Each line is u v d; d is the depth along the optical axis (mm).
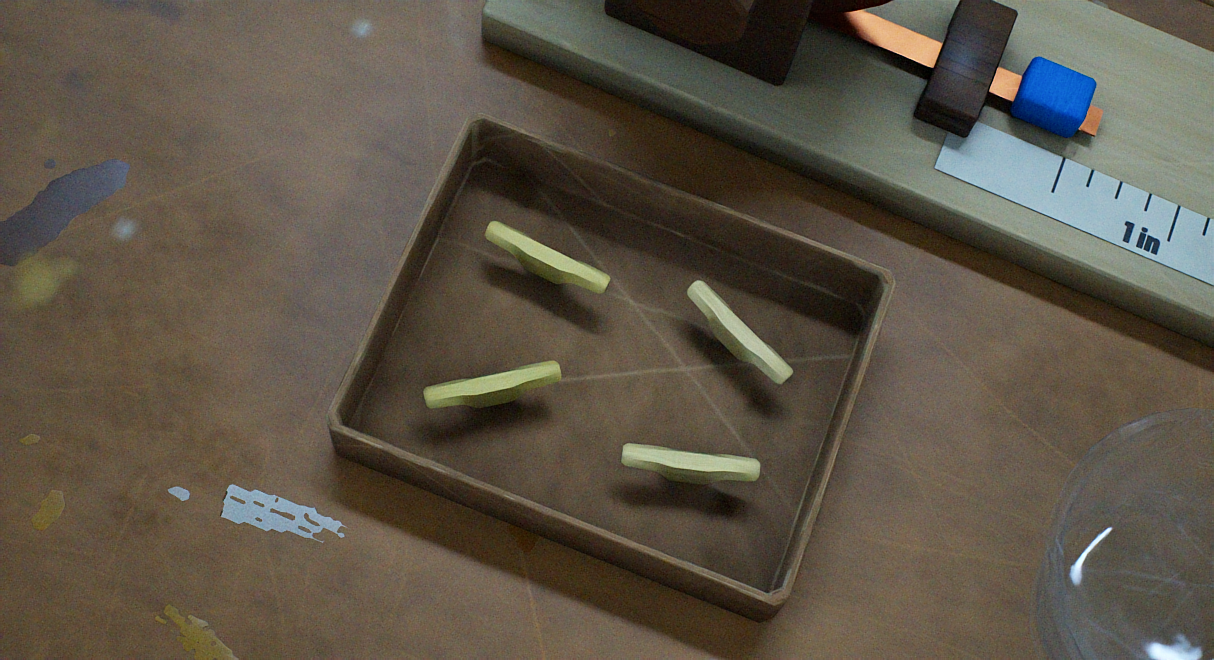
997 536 326
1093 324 344
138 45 345
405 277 318
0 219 328
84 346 321
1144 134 347
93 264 327
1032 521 327
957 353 338
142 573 306
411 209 338
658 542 316
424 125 345
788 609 316
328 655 305
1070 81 339
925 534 324
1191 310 335
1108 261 336
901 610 318
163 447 315
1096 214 339
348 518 314
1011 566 324
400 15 353
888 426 331
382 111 345
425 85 348
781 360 321
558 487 318
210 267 329
